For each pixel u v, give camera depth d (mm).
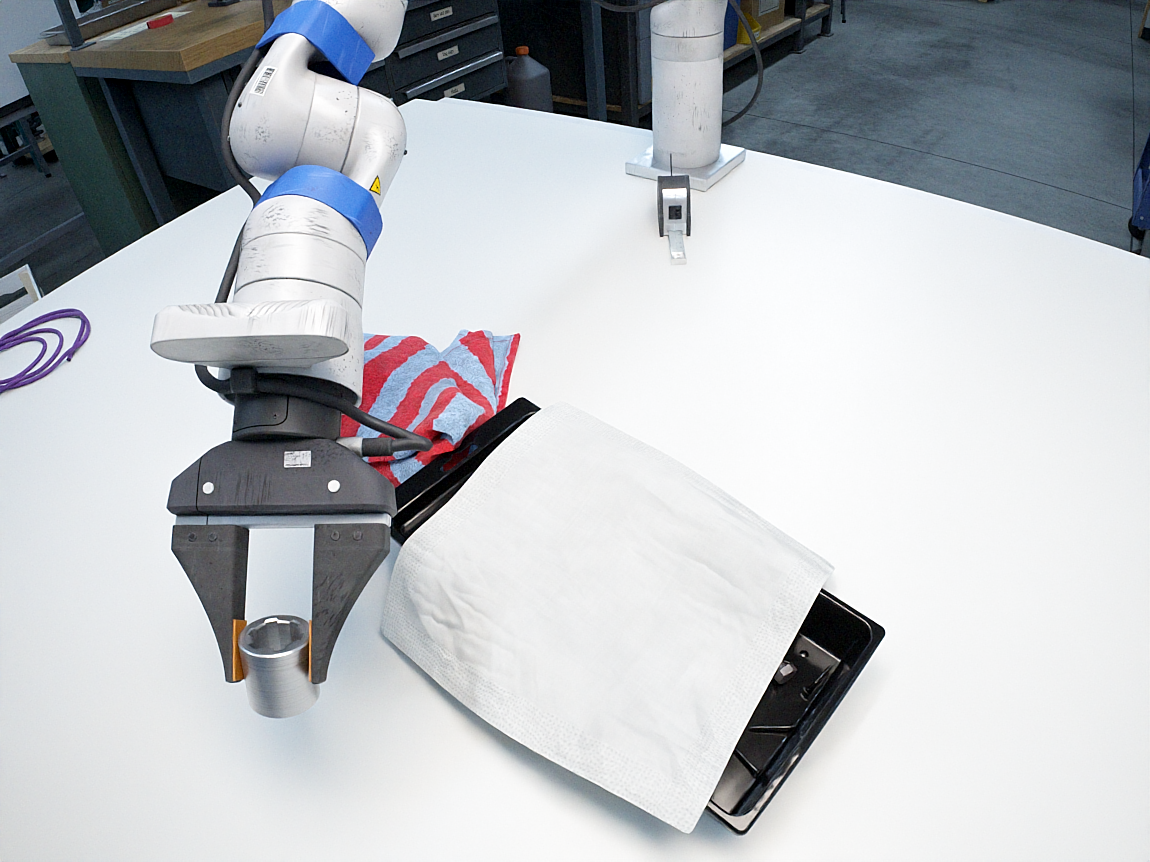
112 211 1989
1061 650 402
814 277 726
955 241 768
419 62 1719
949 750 367
